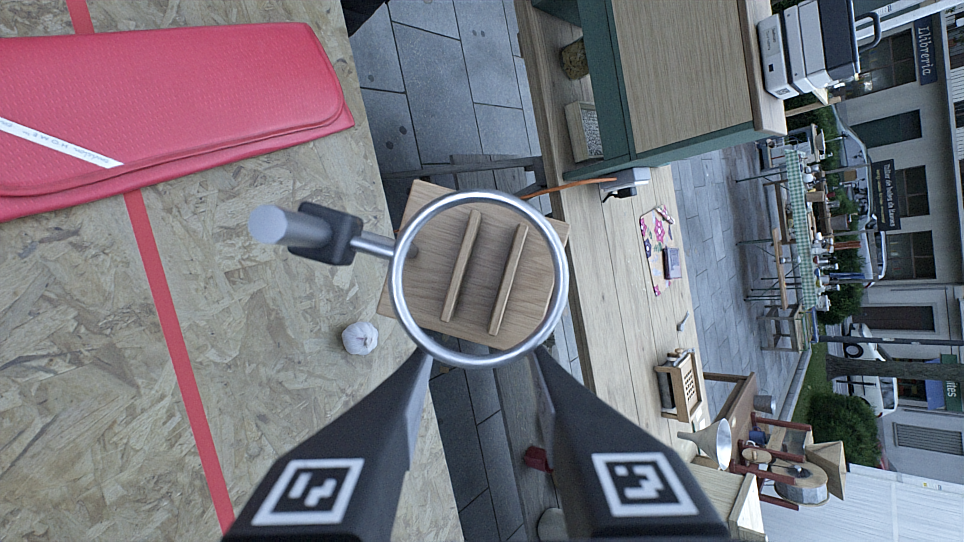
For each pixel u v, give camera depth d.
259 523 0.084
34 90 0.374
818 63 0.652
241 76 0.503
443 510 0.705
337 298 0.599
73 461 0.396
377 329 0.642
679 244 1.482
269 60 0.529
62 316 0.399
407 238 0.164
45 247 0.394
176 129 0.449
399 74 1.695
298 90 0.551
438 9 1.882
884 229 6.364
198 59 0.472
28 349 0.382
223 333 0.494
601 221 1.080
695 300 4.071
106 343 0.420
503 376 1.567
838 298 8.732
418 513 0.669
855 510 2.641
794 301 8.341
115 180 0.418
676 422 1.332
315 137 0.579
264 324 0.527
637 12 0.778
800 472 2.380
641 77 0.797
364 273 0.634
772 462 2.616
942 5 2.256
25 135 0.367
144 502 0.431
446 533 0.706
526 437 1.633
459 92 1.937
